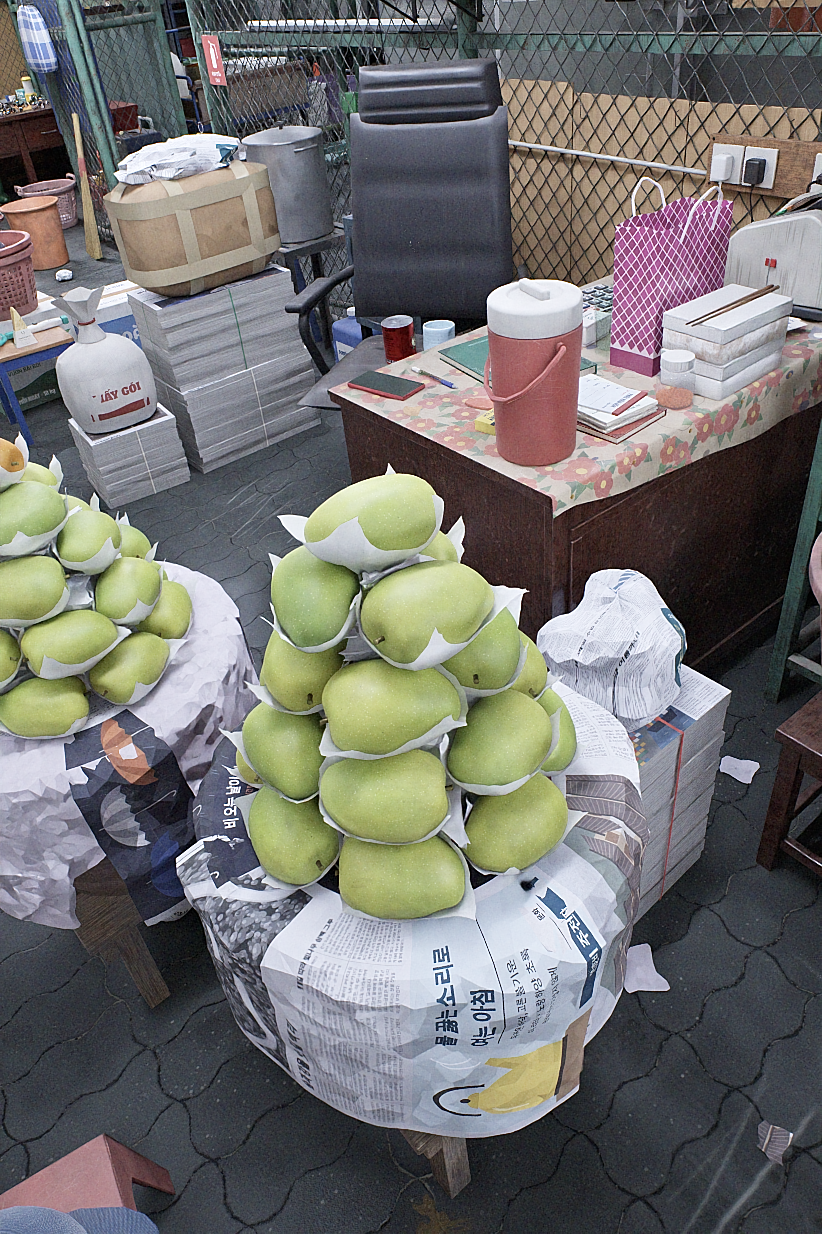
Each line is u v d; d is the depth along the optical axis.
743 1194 1.238
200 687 1.236
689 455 1.519
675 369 1.482
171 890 1.274
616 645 1.216
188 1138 1.368
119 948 1.423
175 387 2.961
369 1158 1.320
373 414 1.645
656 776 1.356
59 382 2.821
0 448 1.093
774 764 1.835
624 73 3.821
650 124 2.282
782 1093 1.336
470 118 2.288
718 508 1.707
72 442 3.417
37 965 1.632
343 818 0.834
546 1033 0.927
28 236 3.496
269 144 3.089
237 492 2.976
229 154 2.729
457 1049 0.893
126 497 2.975
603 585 1.351
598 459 1.415
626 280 1.577
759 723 1.929
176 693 1.231
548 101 2.490
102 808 1.149
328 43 3.129
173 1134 1.374
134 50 5.997
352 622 0.823
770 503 1.839
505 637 0.869
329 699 0.821
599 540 1.493
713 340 1.481
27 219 5.220
